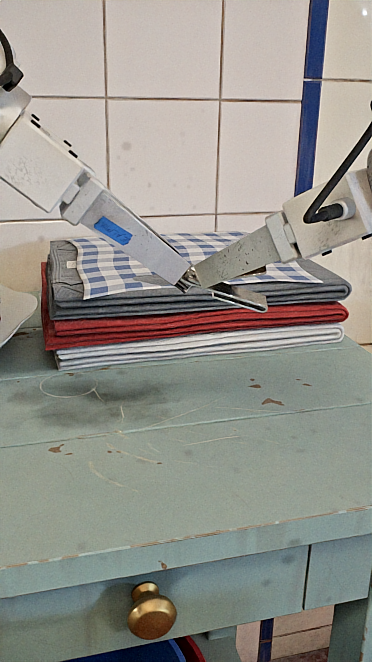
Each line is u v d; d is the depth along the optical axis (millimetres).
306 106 871
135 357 637
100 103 803
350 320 1020
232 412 546
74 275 673
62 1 751
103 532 396
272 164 892
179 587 460
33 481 446
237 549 408
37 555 375
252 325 660
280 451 489
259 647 1230
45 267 796
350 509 423
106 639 459
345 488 445
